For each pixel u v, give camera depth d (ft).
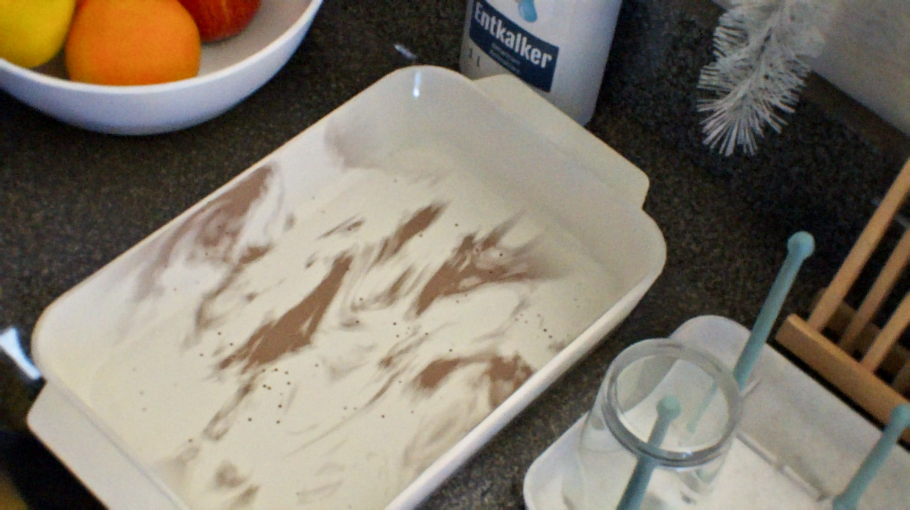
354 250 2.714
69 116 2.613
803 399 2.603
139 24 2.650
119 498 2.200
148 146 2.844
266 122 2.911
